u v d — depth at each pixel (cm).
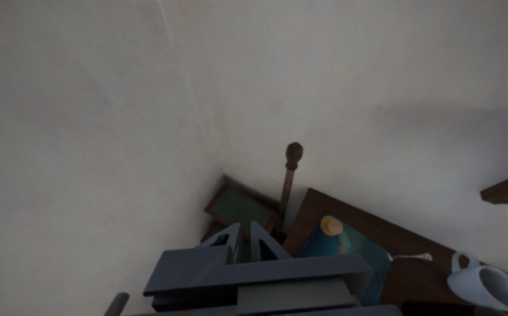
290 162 40.5
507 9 19.0
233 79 47.3
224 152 84.0
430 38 23.4
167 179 67.0
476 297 37.6
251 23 34.2
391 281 45.4
